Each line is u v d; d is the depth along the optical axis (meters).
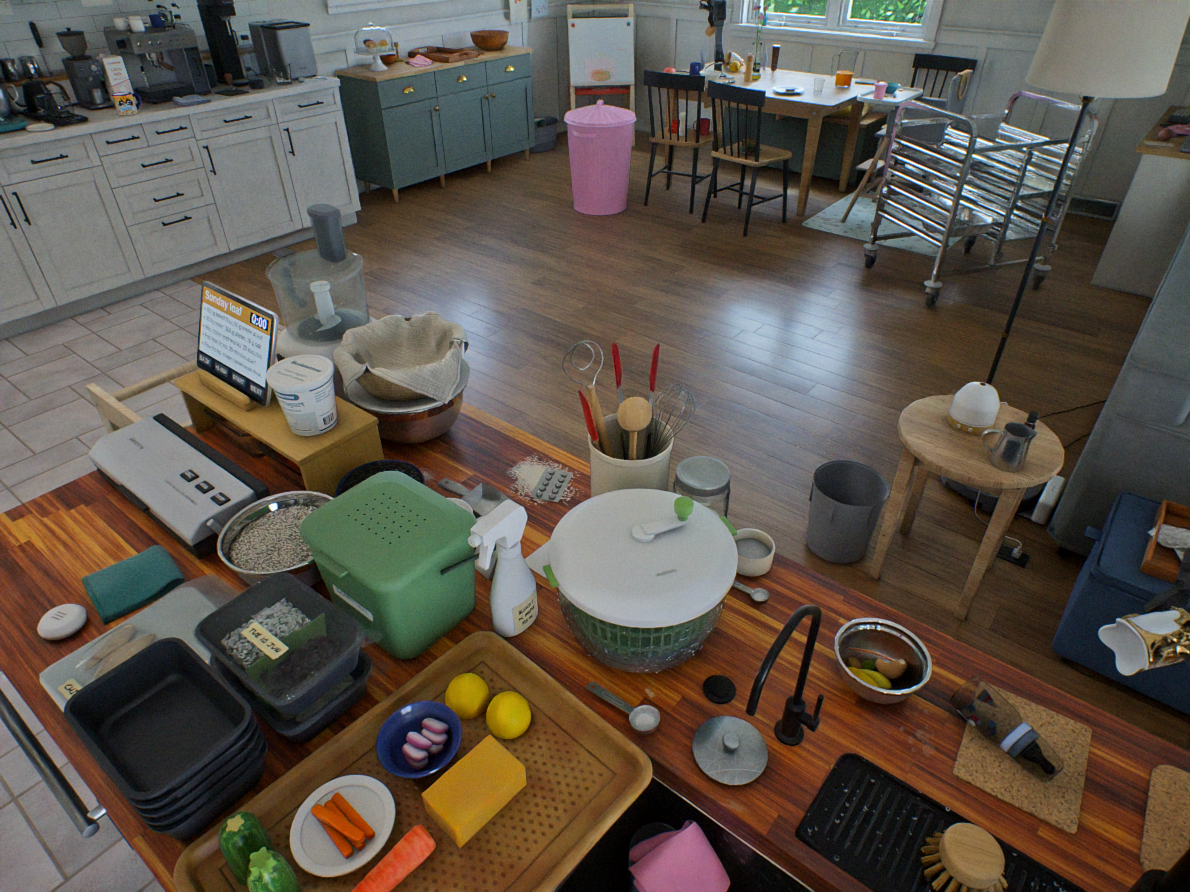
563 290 4.282
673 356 3.659
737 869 0.958
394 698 0.999
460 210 5.390
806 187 5.130
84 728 0.860
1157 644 0.817
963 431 2.165
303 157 4.647
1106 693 2.103
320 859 0.837
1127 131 4.924
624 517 1.066
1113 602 1.974
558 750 0.954
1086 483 2.327
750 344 3.755
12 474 2.925
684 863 0.916
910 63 5.525
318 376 1.262
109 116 3.818
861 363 3.597
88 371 3.563
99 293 4.092
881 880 0.831
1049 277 4.399
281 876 0.769
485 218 5.253
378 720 0.983
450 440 1.514
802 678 0.908
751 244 4.839
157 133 3.926
